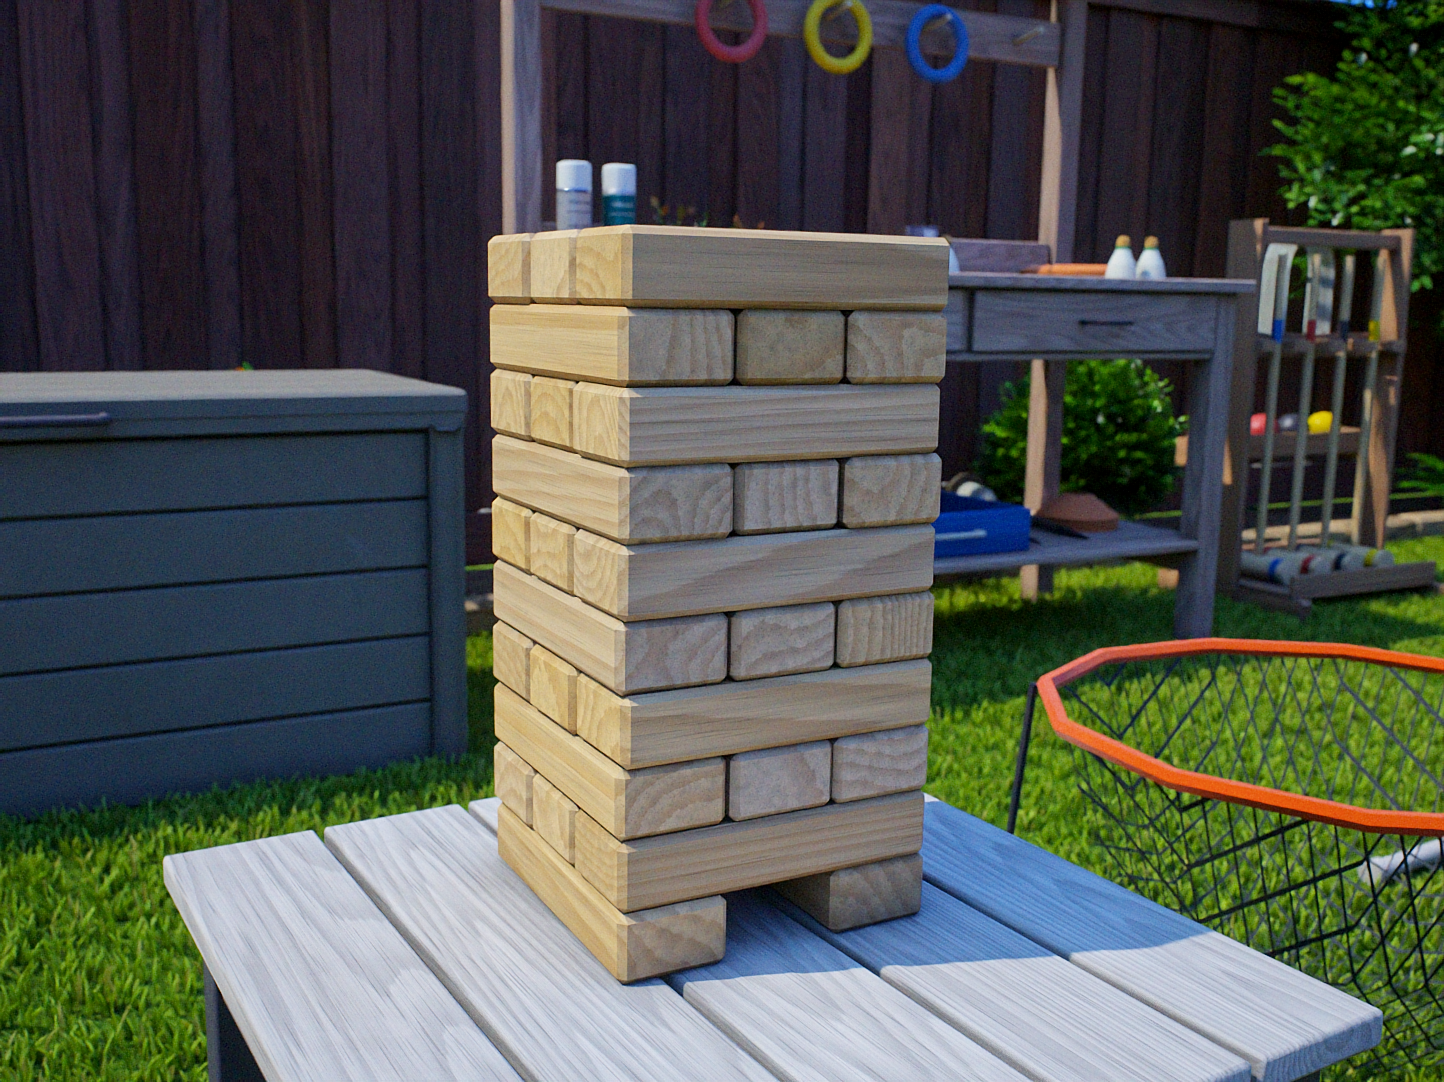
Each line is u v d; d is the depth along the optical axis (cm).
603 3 280.8
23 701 196.1
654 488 68.3
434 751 225.1
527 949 75.9
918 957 75.8
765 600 72.3
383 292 368.2
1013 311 273.3
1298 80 471.2
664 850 71.8
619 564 68.4
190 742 207.7
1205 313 297.4
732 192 412.9
